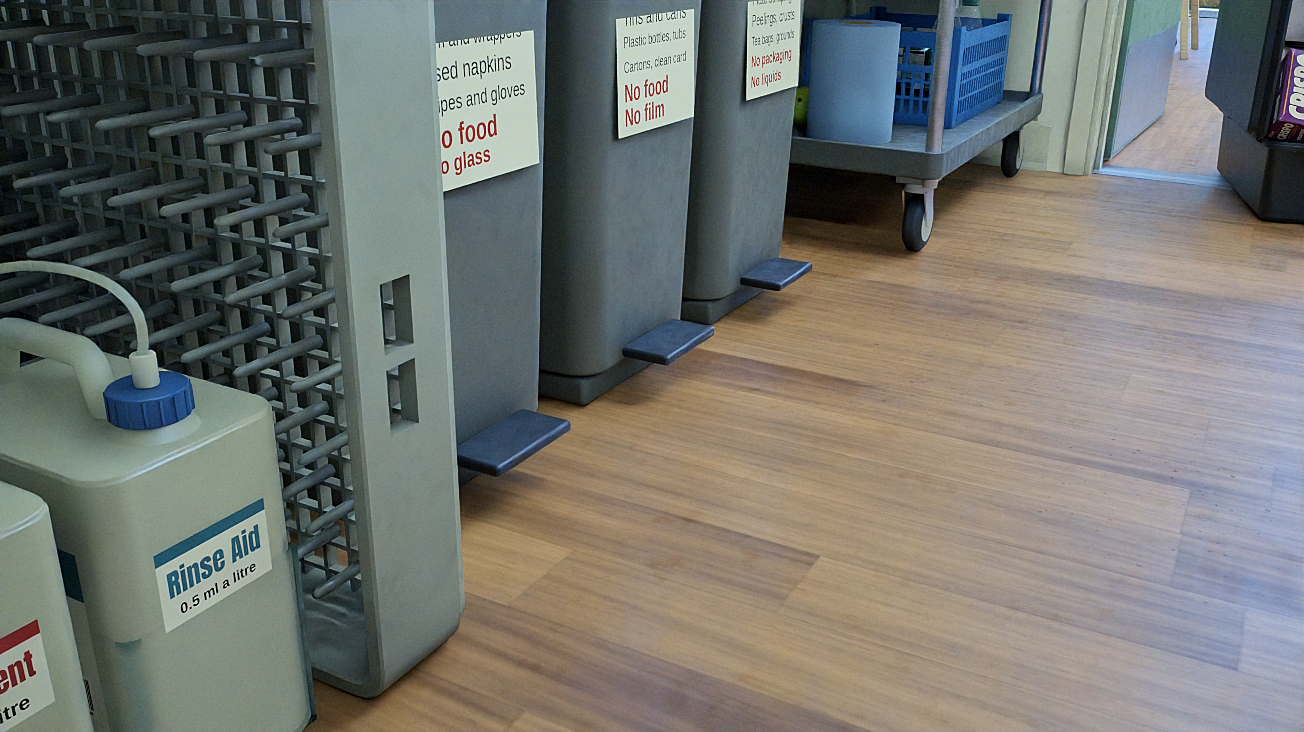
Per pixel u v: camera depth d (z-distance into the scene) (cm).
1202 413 130.0
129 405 62.9
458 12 92.9
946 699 81.6
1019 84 251.7
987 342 150.6
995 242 197.3
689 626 89.6
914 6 257.4
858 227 205.2
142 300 92.6
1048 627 90.1
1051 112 250.3
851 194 229.4
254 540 69.4
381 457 73.9
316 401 86.3
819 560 99.0
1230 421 128.0
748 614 91.2
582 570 96.9
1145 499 110.4
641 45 119.5
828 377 138.3
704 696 81.6
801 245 193.4
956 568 98.1
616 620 90.2
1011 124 218.7
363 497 73.6
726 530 103.6
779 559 99.1
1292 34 519.6
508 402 112.2
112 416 63.7
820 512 107.0
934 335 152.8
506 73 100.1
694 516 105.9
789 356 144.7
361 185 67.6
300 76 88.9
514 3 99.2
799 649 87.0
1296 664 85.9
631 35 117.5
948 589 95.1
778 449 119.5
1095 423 126.9
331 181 66.3
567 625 89.4
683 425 124.7
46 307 99.4
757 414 127.8
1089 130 246.9
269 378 87.4
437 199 74.0
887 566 98.3
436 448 79.0
